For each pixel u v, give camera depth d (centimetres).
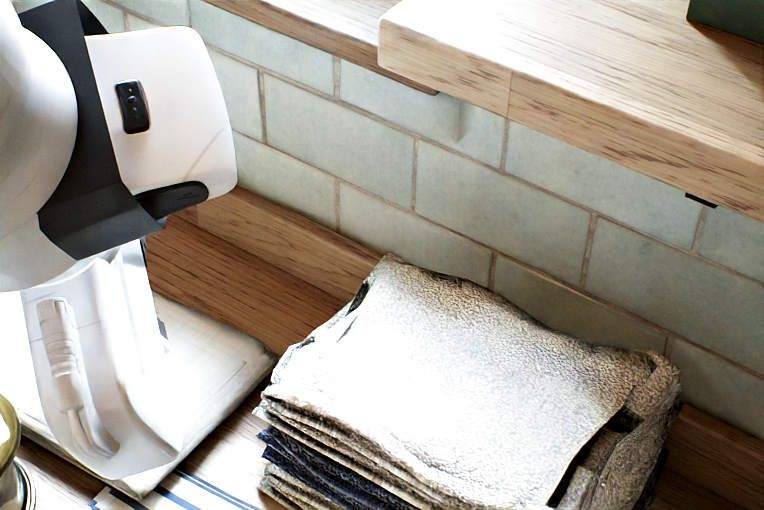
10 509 88.1
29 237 42.5
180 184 44.1
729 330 85.9
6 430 85.3
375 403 80.8
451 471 77.3
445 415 80.2
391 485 80.1
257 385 97.6
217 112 45.1
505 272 96.3
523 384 82.0
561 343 84.9
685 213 82.5
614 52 52.6
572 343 85.0
